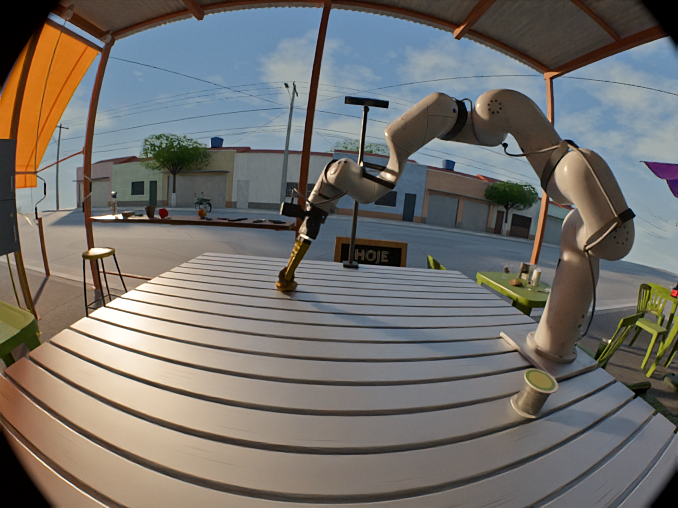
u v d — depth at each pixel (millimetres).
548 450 185
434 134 431
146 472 122
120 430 150
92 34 959
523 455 181
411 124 423
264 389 283
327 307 560
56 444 86
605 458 139
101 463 104
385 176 564
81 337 255
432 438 225
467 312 592
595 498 92
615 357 1535
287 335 423
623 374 1252
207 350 336
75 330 266
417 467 187
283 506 137
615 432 161
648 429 134
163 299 467
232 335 393
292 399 274
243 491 148
